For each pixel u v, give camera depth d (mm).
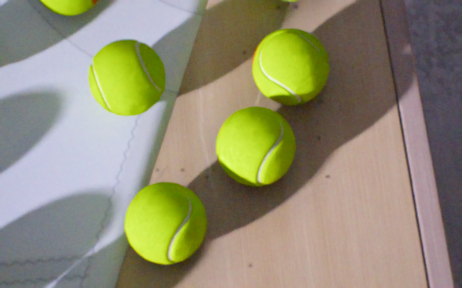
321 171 883
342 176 881
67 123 897
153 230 797
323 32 932
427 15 1844
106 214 867
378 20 937
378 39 930
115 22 933
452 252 1684
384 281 848
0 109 901
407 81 915
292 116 901
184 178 880
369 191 877
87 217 866
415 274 850
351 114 903
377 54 924
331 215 869
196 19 935
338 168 884
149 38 928
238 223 865
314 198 874
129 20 934
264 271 850
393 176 882
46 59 919
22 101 904
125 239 859
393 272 851
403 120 902
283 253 856
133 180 878
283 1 943
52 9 904
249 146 821
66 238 859
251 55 923
